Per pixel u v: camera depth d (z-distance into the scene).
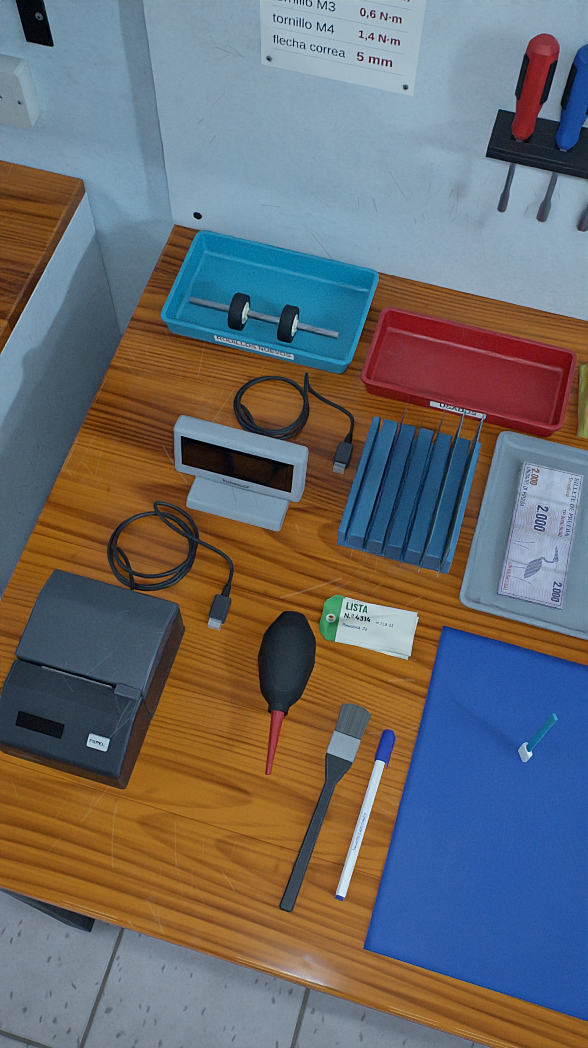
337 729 0.921
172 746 0.919
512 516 1.018
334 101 0.977
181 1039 1.504
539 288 1.116
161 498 1.034
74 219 1.204
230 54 0.964
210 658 0.957
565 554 0.999
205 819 0.890
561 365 1.102
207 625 0.972
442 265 1.128
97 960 1.552
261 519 1.012
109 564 1.000
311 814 0.893
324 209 1.106
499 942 0.845
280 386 1.097
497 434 1.072
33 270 1.135
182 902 0.859
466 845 0.880
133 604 0.897
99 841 0.881
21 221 1.167
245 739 0.923
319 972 0.836
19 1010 1.520
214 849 0.879
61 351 1.270
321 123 1.004
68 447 1.381
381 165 1.029
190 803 0.896
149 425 1.073
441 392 1.093
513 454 1.059
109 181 1.196
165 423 1.075
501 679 0.948
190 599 0.984
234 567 1.000
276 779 0.907
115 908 0.857
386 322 1.121
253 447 0.947
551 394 1.093
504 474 1.048
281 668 0.903
